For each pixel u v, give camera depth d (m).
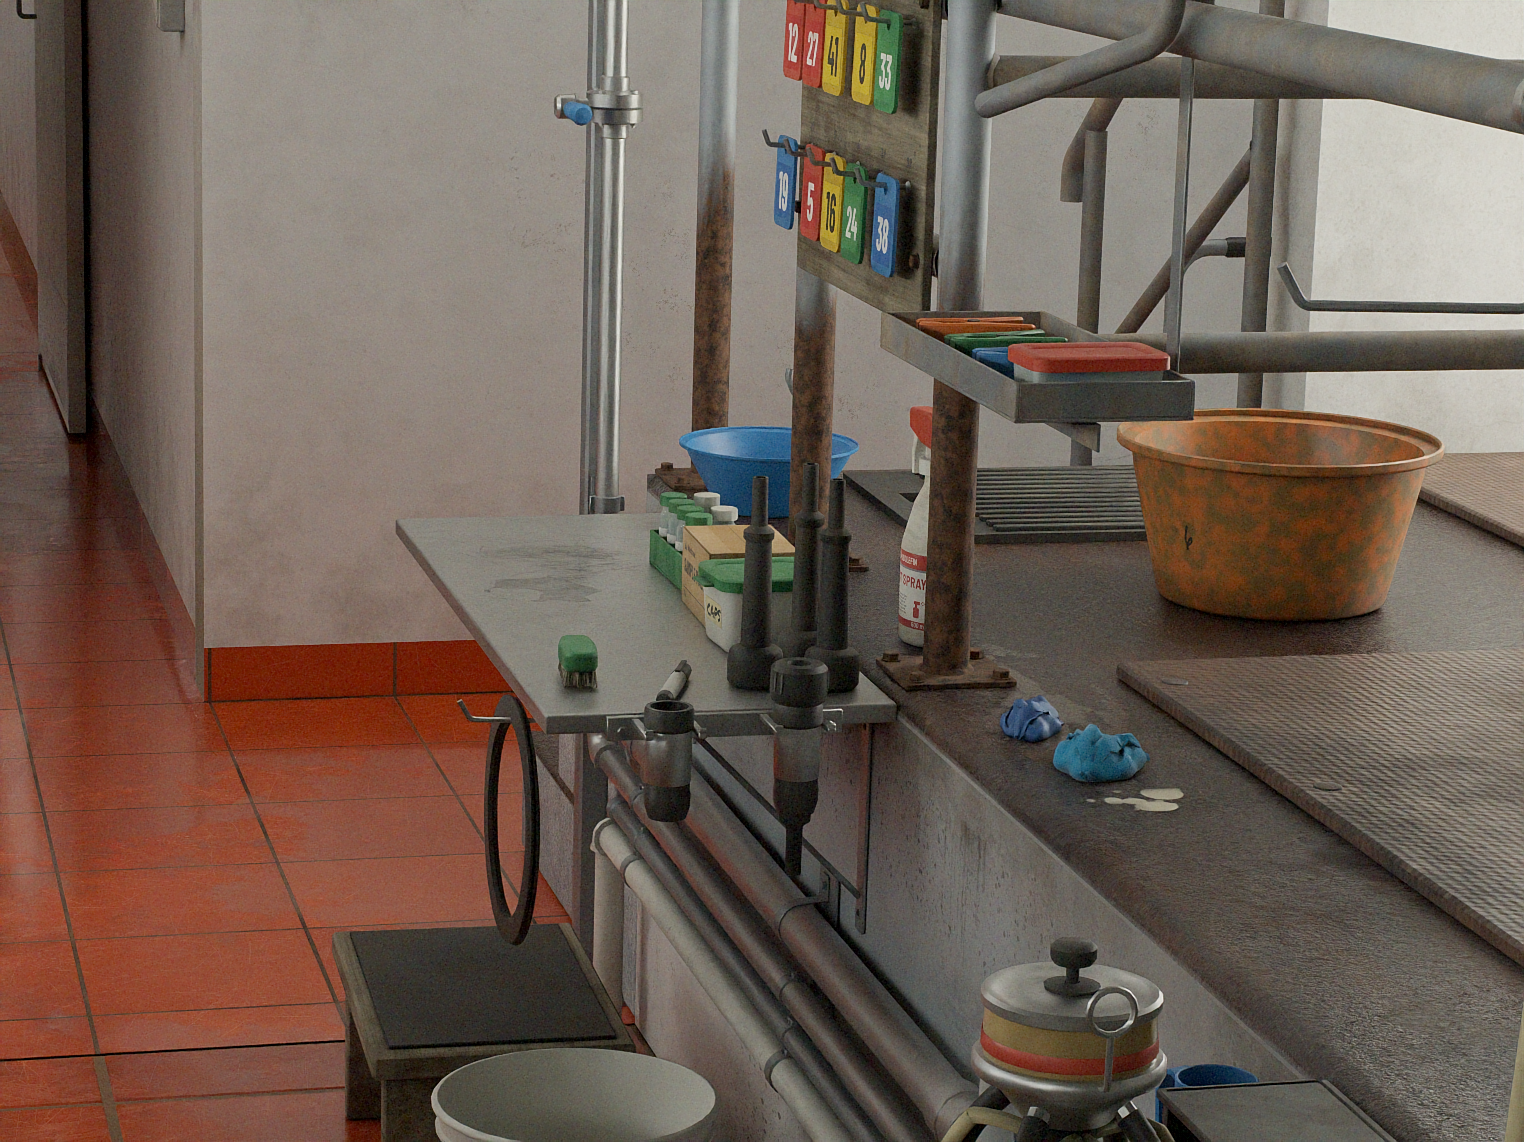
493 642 3.936
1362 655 3.869
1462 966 2.920
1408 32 4.963
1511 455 5.045
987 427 6.852
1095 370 3.300
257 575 6.576
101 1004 5.007
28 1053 4.813
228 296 6.459
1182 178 3.327
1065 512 4.583
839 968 3.787
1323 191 4.981
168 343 7.094
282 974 5.150
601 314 4.828
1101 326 6.865
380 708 6.596
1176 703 3.652
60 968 5.150
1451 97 2.663
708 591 3.951
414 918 5.414
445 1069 4.187
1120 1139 2.525
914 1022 3.634
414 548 4.418
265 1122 4.597
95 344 8.933
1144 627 4.047
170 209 6.985
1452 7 4.971
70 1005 5.000
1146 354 3.323
